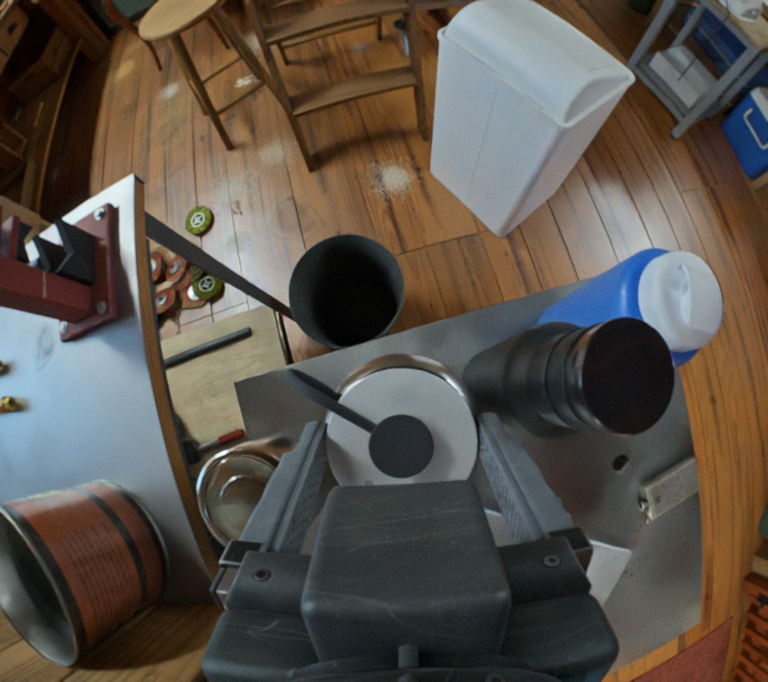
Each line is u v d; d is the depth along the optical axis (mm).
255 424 415
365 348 419
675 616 358
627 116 1271
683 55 1040
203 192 1296
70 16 1046
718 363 1145
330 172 1279
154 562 296
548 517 105
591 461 395
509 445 153
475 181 1061
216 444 916
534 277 1209
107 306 340
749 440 1104
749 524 1054
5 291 215
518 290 1207
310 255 912
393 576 52
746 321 1156
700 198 1220
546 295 418
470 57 639
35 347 356
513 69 604
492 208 1104
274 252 1253
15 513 182
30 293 246
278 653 54
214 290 1221
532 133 699
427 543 60
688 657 982
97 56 1441
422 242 1236
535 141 712
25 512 193
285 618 63
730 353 1146
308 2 1411
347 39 1360
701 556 368
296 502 124
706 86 1019
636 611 365
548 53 556
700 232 1204
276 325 963
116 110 1393
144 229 392
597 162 1249
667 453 390
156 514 328
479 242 1229
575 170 1247
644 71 1145
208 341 966
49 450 340
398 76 1036
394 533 63
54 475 337
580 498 390
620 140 1258
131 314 352
